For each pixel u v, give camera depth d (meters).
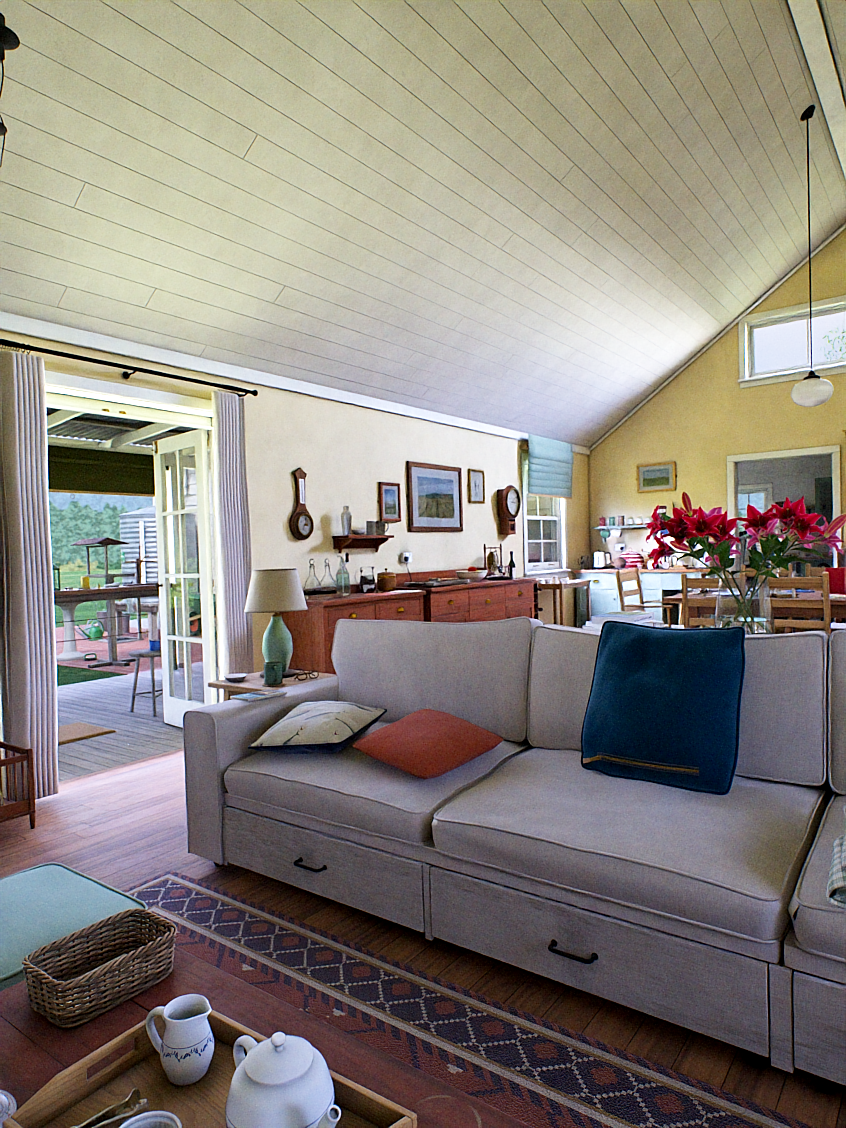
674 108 4.713
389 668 2.955
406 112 3.739
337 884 2.309
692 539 2.773
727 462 8.164
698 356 8.310
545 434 8.093
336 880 2.311
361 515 5.698
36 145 2.994
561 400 7.562
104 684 6.967
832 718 2.028
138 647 9.819
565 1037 1.748
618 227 5.503
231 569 4.509
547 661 2.555
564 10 3.699
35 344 3.699
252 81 3.215
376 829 2.196
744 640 2.111
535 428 7.824
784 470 12.124
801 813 1.895
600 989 1.782
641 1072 1.625
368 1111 0.993
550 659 2.549
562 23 3.757
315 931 2.275
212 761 2.658
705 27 4.266
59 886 1.744
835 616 5.134
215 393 4.445
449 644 2.799
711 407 8.258
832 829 1.796
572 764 2.329
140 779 3.922
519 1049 1.711
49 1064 1.138
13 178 3.056
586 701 2.438
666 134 4.886
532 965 1.894
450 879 2.042
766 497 12.333
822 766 2.032
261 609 3.395
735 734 2.033
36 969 1.255
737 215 6.219
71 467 6.909
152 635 10.506
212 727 2.650
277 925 2.319
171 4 2.812
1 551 3.496
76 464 6.949
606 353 7.172
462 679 2.738
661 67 4.359
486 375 6.369
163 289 3.907
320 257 4.272
